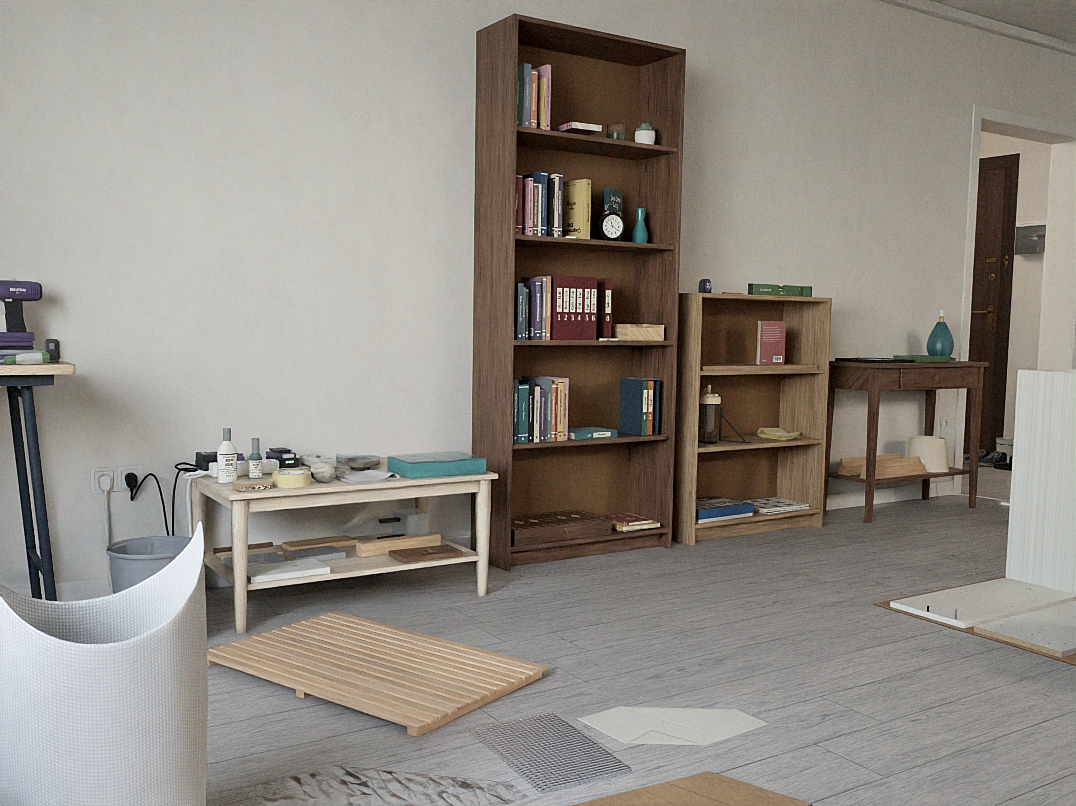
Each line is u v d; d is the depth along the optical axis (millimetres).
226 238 3390
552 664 2750
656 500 4232
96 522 3243
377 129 3647
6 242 3038
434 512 3905
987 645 2981
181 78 3269
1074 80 5987
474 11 3817
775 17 4650
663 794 1966
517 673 2584
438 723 2315
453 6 3769
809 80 4803
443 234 3826
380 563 3270
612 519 4174
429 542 3494
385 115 3659
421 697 2409
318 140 3532
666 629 3082
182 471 3376
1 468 3082
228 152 3369
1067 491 3498
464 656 2707
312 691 2441
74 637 1749
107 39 3141
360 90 3600
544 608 3283
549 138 3782
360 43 3585
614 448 4332
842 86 4927
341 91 3563
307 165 3519
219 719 2338
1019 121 5708
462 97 3820
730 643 2958
